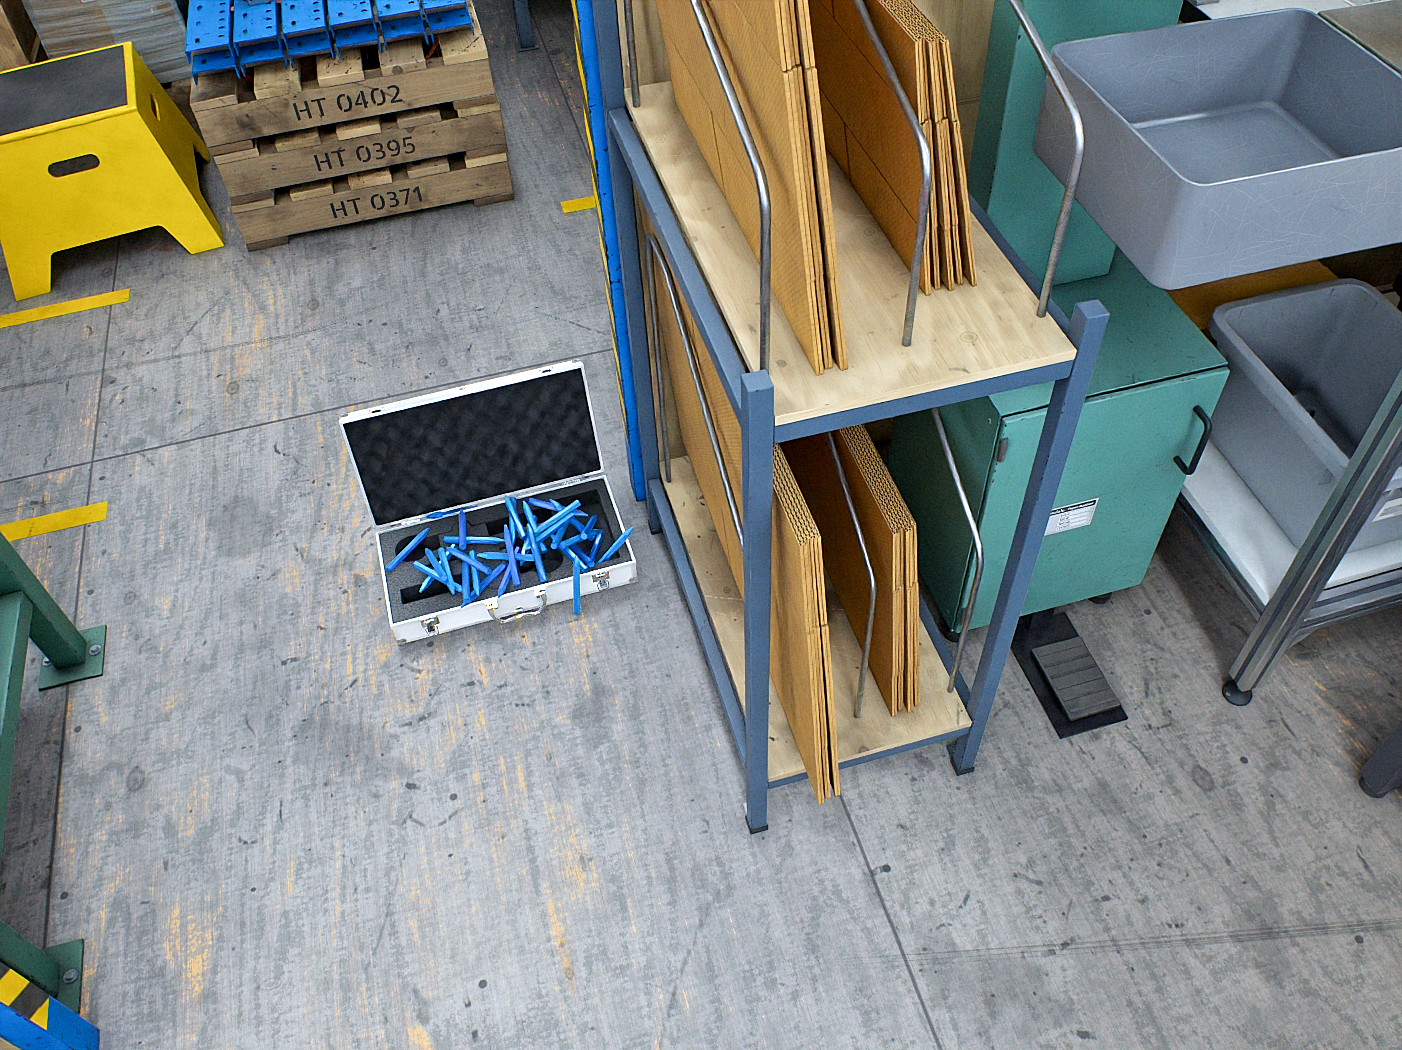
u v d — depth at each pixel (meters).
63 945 1.598
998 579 1.725
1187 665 1.849
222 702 1.870
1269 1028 1.472
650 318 1.812
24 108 2.499
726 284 1.167
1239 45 1.216
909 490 1.865
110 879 1.669
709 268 1.186
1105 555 1.761
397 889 1.648
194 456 2.253
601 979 1.553
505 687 1.871
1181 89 1.240
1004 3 1.311
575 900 1.629
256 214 2.638
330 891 1.649
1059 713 1.793
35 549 2.106
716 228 1.232
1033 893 1.609
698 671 1.878
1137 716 1.790
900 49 0.966
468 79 2.541
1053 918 1.584
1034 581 1.759
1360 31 1.239
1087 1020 1.491
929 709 1.631
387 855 1.683
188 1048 1.506
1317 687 1.811
